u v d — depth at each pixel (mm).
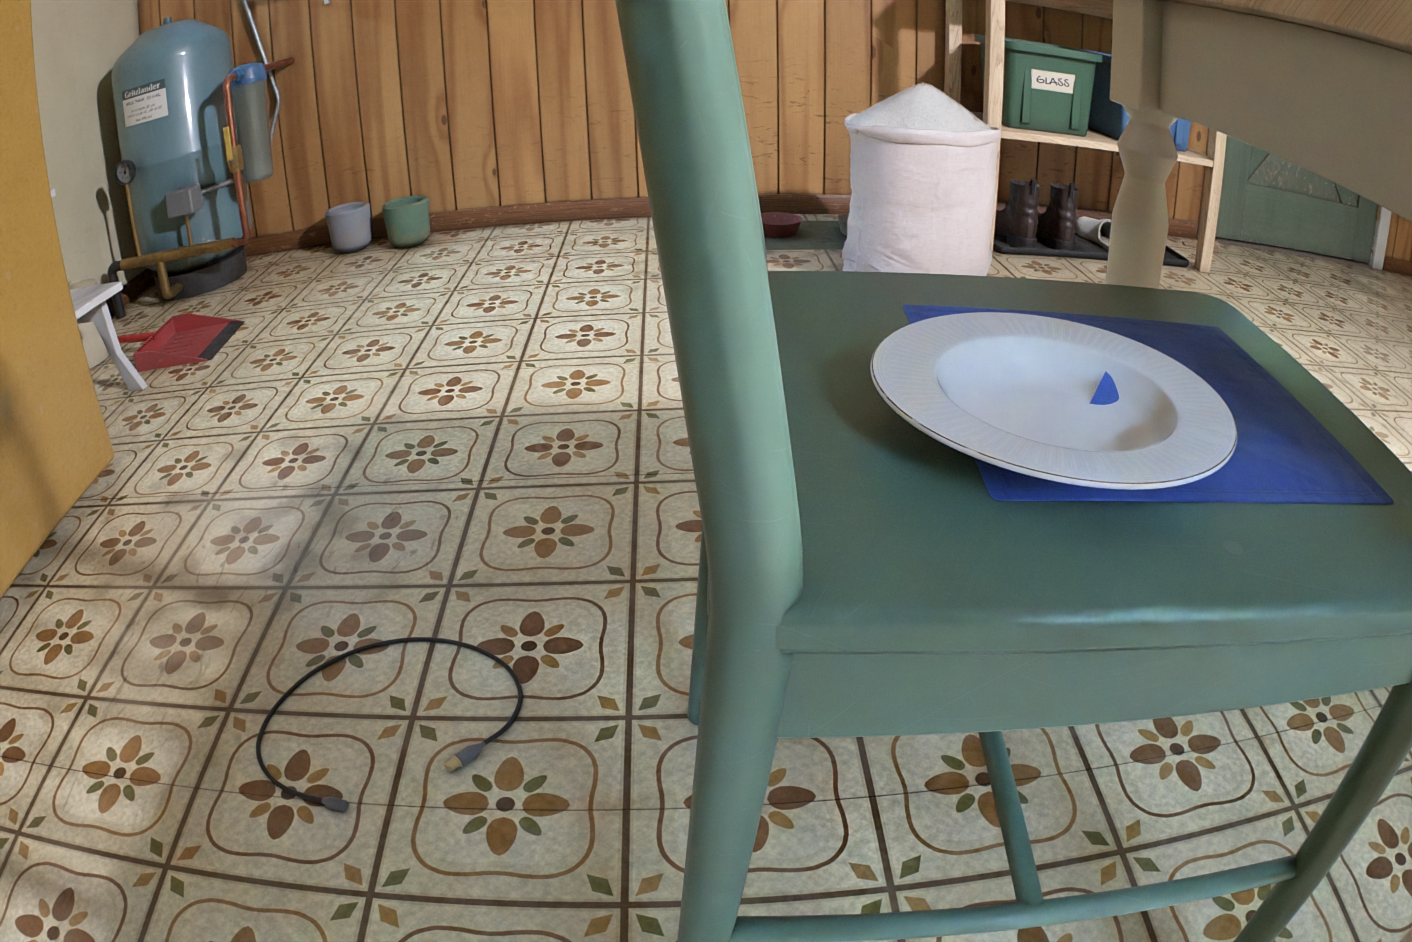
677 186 243
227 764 823
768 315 273
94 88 1910
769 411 284
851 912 688
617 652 980
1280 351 545
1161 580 328
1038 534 360
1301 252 2578
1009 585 332
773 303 594
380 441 1414
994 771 558
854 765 830
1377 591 309
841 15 2228
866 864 730
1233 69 524
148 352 1752
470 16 2198
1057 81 2005
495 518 1212
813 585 337
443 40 2232
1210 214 2129
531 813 790
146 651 969
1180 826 719
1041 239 2373
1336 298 2154
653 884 722
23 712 856
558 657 975
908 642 326
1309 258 2543
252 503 1263
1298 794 721
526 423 1446
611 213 2542
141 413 1575
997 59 1927
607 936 676
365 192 2472
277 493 1286
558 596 1066
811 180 2508
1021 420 431
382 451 1384
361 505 1249
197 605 1051
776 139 2439
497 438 1406
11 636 978
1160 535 355
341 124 2347
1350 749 756
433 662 968
